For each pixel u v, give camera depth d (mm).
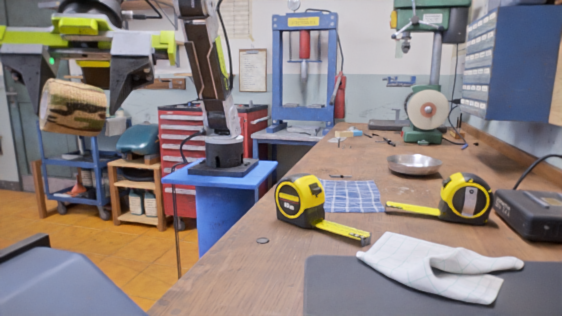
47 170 3512
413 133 1442
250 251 525
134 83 383
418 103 1341
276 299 409
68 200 2895
